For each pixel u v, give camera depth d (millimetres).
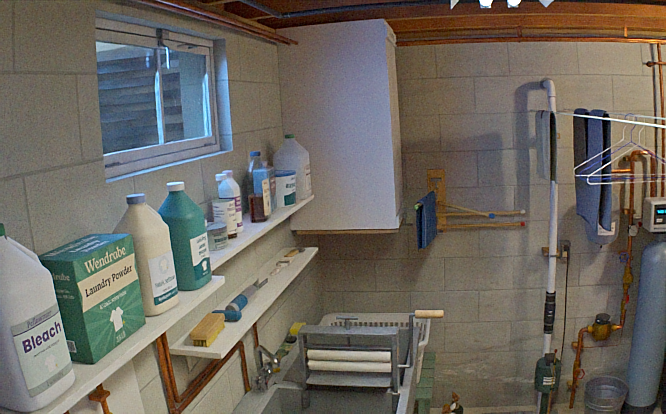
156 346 1382
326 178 2553
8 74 868
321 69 2468
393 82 2634
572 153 2767
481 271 2995
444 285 3057
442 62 2846
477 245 2975
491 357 3067
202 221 1263
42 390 676
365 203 2532
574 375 2815
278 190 2127
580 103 2710
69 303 823
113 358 864
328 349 1940
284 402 1992
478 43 2783
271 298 1829
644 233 2736
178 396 1428
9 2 850
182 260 1214
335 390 1941
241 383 1946
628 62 2601
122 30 1335
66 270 812
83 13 1091
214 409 1700
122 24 1333
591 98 2690
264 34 2123
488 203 2922
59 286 821
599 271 2836
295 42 2425
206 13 1509
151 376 1340
